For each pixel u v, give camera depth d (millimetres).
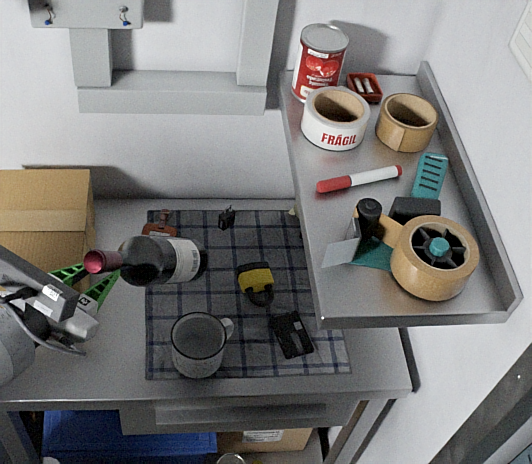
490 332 937
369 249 910
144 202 1371
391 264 887
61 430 1503
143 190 1378
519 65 835
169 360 1149
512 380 870
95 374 1116
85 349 1144
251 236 1344
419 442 1198
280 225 1370
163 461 1578
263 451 1773
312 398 1154
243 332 1201
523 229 848
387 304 858
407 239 862
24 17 1036
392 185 997
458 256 879
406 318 855
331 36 1043
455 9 1038
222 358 1163
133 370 1130
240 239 1336
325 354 1190
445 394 1089
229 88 1132
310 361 1178
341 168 1008
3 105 1169
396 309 854
